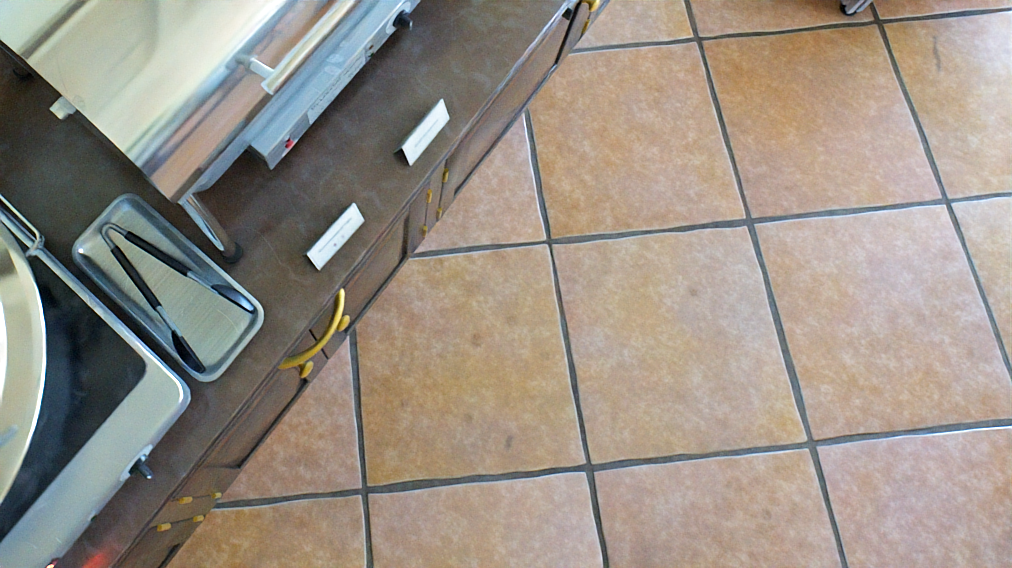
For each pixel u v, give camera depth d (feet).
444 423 6.103
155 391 3.452
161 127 3.187
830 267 6.478
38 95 4.450
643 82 7.169
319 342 4.413
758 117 7.006
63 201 4.204
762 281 6.451
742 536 5.742
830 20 7.358
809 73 7.157
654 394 6.140
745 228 6.624
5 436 2.929
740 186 6.772
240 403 3.786
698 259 6.536
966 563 5.629
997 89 7.042
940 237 6.546
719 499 5.841
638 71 7.213
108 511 3.619
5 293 3.131
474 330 6.367
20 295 3.135
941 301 6.345
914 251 6.508
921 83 7.086
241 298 3.863
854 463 5.906
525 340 6.325
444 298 6.472
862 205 6.671
